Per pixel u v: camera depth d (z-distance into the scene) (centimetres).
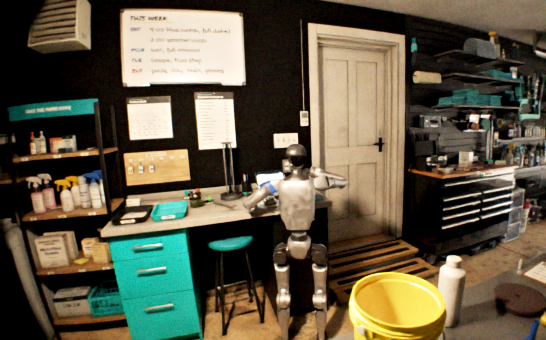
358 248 275.8
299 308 193.6
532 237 305.7
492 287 79.7
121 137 188.8
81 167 181.1
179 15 190.2
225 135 214.7
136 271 147.4
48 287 166.9
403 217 288.8
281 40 220.7
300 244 152.8
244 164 223.6
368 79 271.8
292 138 231.6
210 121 209.3
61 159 175.3
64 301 161.8
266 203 179.8
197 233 217.4
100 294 195.3
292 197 147.3
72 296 164.3
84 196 163.9
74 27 144.4
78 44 154.3
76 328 172.4
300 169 149.8
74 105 146.7
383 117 282.4
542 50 349.0
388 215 293.8
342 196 279.2
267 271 215.3
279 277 162.8
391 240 289.9
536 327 49.0
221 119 212.0
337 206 278.6
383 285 57.2
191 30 194.8
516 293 71.5
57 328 163.8
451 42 282.7
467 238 265.8
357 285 53.6
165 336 161.7
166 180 202.6
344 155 272.1
